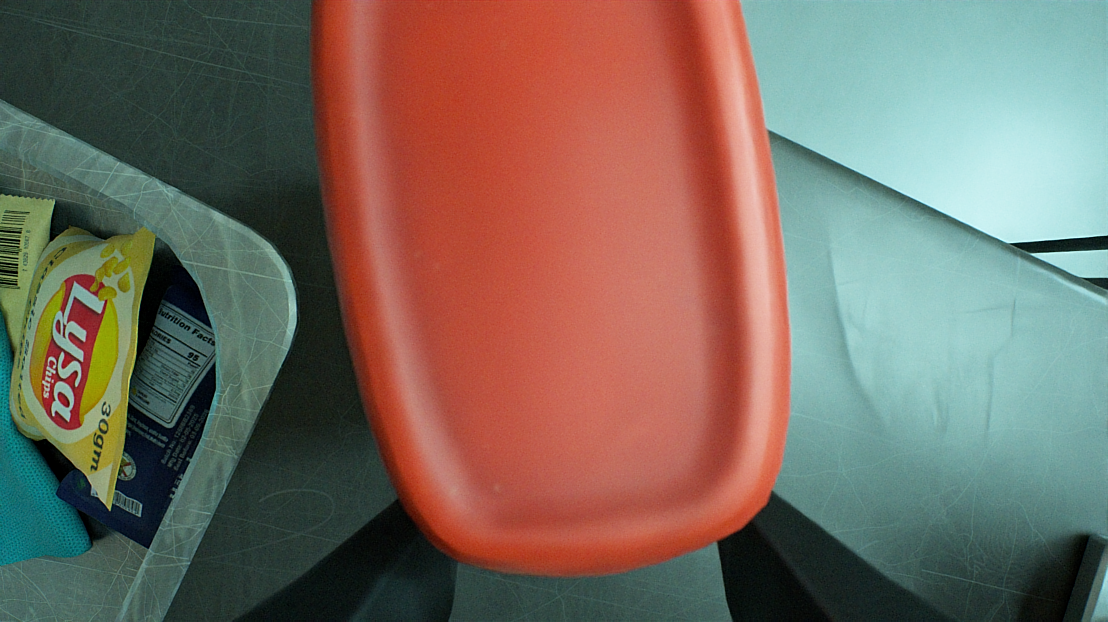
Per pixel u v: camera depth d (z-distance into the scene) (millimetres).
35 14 254
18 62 255
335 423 249
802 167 236
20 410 365
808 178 235
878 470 236
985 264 232
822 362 236
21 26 255
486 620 247
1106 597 221
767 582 95
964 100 1053
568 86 78
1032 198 1049
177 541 253
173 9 250
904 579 236
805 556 90
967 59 1052
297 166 248
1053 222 1048
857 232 235
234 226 249
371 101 79
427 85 79
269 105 249
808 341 237
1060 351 231
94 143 254
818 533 95
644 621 243
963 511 234
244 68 249
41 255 388
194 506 252
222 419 251
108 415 323
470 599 247
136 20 252
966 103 1053
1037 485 232
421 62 79
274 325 249
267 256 248
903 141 1061
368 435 249
